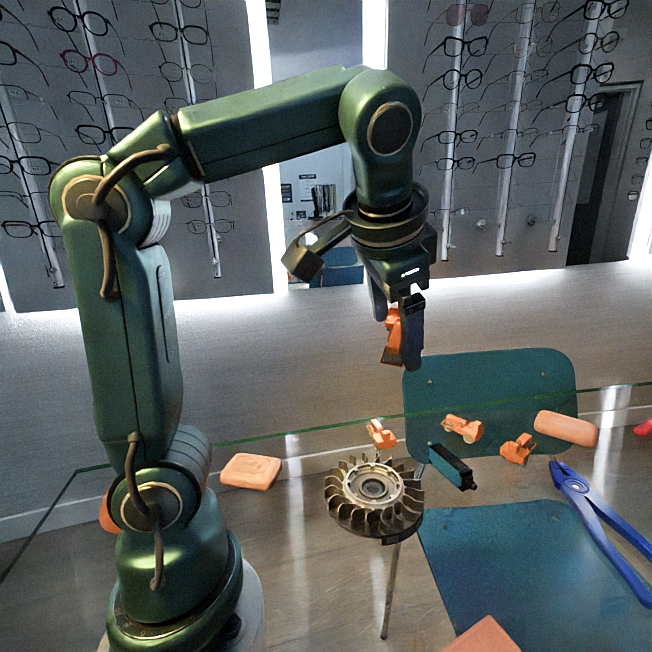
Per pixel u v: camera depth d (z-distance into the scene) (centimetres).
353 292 156.3
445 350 173.4
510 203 150.6
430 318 167.3
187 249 130.0
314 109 26.4
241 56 119.0
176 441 33.6
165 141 24.8
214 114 26.1
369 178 26.7
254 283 137.8
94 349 27.3
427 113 126.0
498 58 135.2
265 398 160.8
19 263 121.7
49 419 144.8
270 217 141.4
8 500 149.9
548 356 91.7
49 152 115.8
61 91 112.8
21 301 124.5
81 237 25.2
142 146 24.7
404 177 27.3
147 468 30.8
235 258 134.0
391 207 28.6
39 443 146.5
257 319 150.8
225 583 36.1
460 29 117.1
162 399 29.4
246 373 156.0
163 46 114.6
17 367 137.9
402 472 59.4
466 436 70.9
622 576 47.3
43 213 108.4
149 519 30.1
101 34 98.2
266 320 151.7
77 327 138.1
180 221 127.3
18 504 151.1
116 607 35.1
